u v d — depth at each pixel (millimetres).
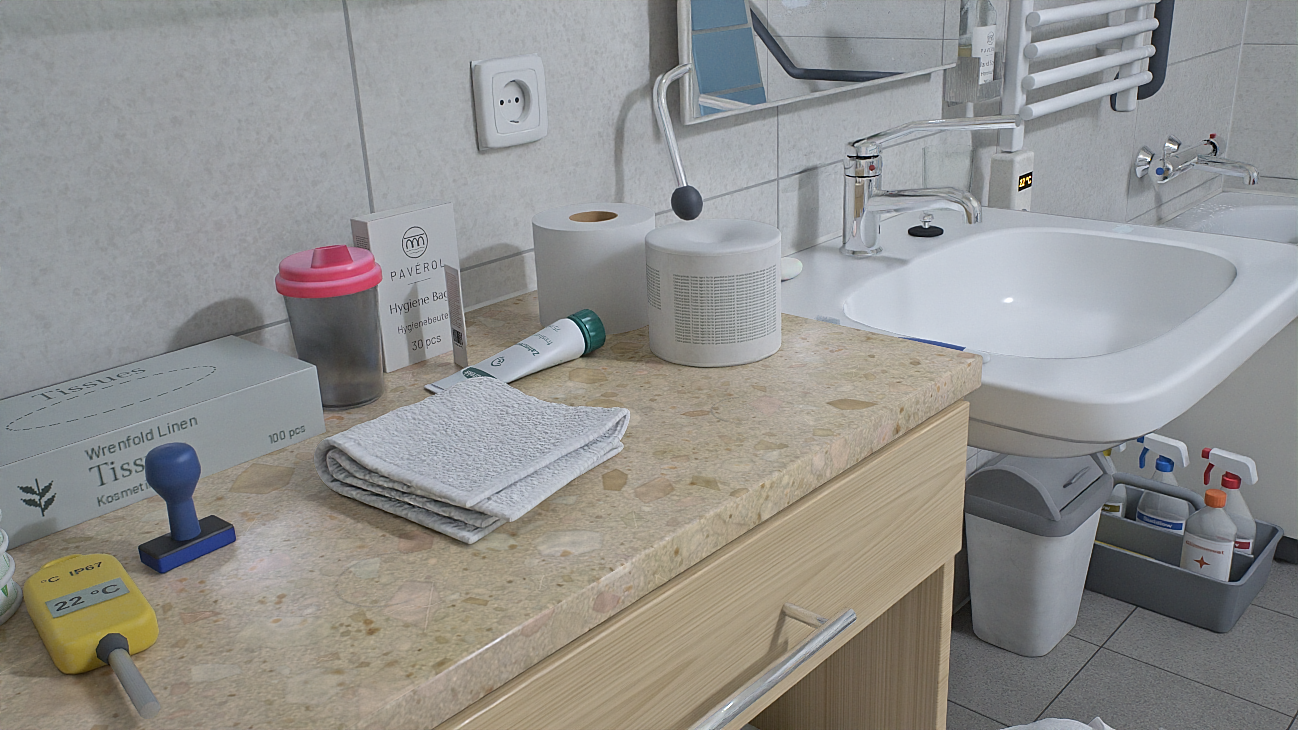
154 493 749
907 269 1426
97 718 532
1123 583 2116
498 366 912
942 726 1059
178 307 892
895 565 885
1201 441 2250
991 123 1303
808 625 760
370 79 977
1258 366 2139
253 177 916
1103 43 2062
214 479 769
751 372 916
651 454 777
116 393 783
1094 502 1912
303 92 934
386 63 985
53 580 613
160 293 880
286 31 912
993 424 1053
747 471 746
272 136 921
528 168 1129
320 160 958
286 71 919
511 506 670
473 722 571
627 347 985
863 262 1431
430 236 954
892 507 861
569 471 711
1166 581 2056
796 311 1256
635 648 658
